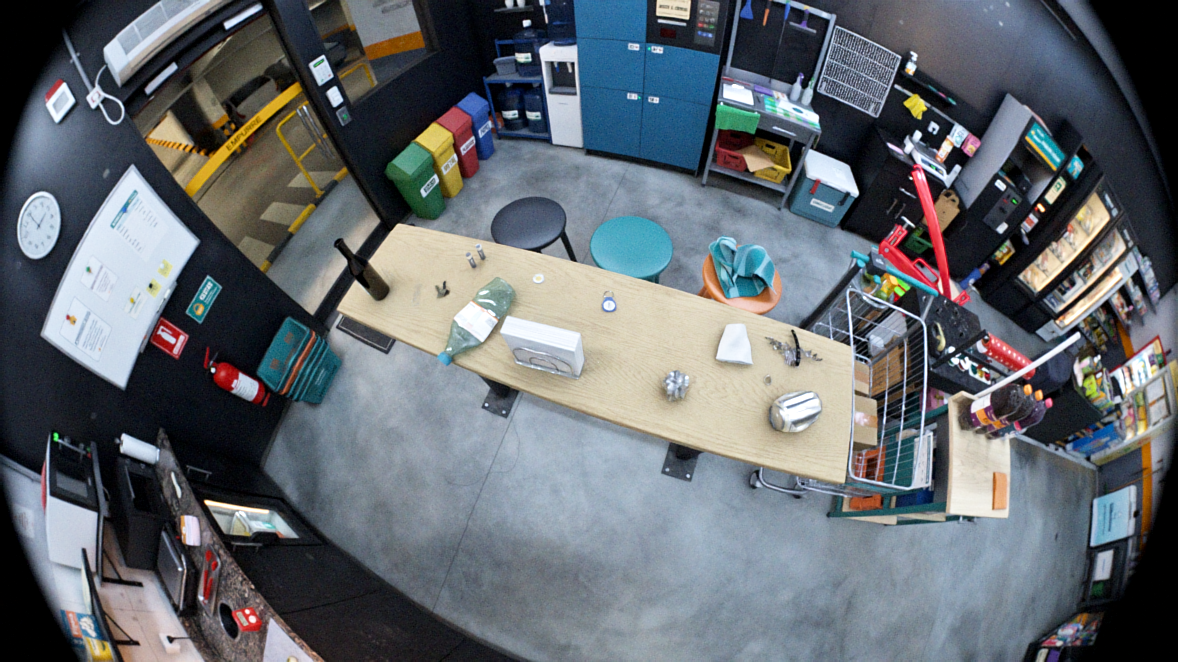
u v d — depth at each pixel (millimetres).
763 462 595
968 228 1526
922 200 1310
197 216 888
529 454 1631
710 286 1165
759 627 1112
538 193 2535
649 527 1430
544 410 1737
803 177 2082
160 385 804
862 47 1276
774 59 1671
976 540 972
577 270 837
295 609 634
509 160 2796
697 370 698
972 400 689
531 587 1312
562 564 1366
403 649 790
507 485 1559
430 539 1423
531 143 2914
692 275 2089
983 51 613
